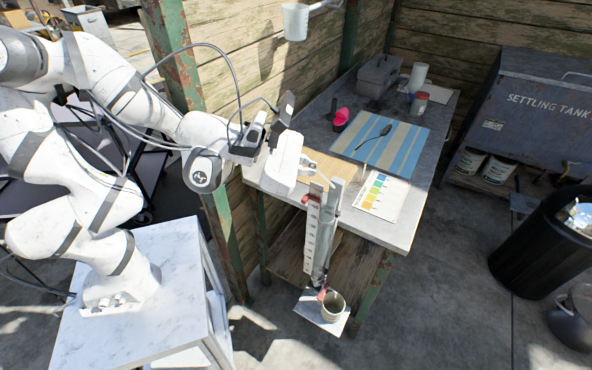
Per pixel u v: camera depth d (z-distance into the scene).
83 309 0.793
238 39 0.841
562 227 1.307
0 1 3.735
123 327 0.762
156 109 0.601
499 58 1.840
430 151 1.170
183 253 0.936
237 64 0.877
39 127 0.547
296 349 1.404
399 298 1.614
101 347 0.725
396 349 1.419
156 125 0.641
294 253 1.538
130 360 0.706
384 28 2.212
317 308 1.195
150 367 1.203
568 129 1.621
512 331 1.500
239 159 0.602
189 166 0.582
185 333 0.756
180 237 0.983
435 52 2.295
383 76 1.415
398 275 1.721
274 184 0.567
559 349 1.443
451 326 1.510
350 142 1.198
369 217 0.894
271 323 1.491
